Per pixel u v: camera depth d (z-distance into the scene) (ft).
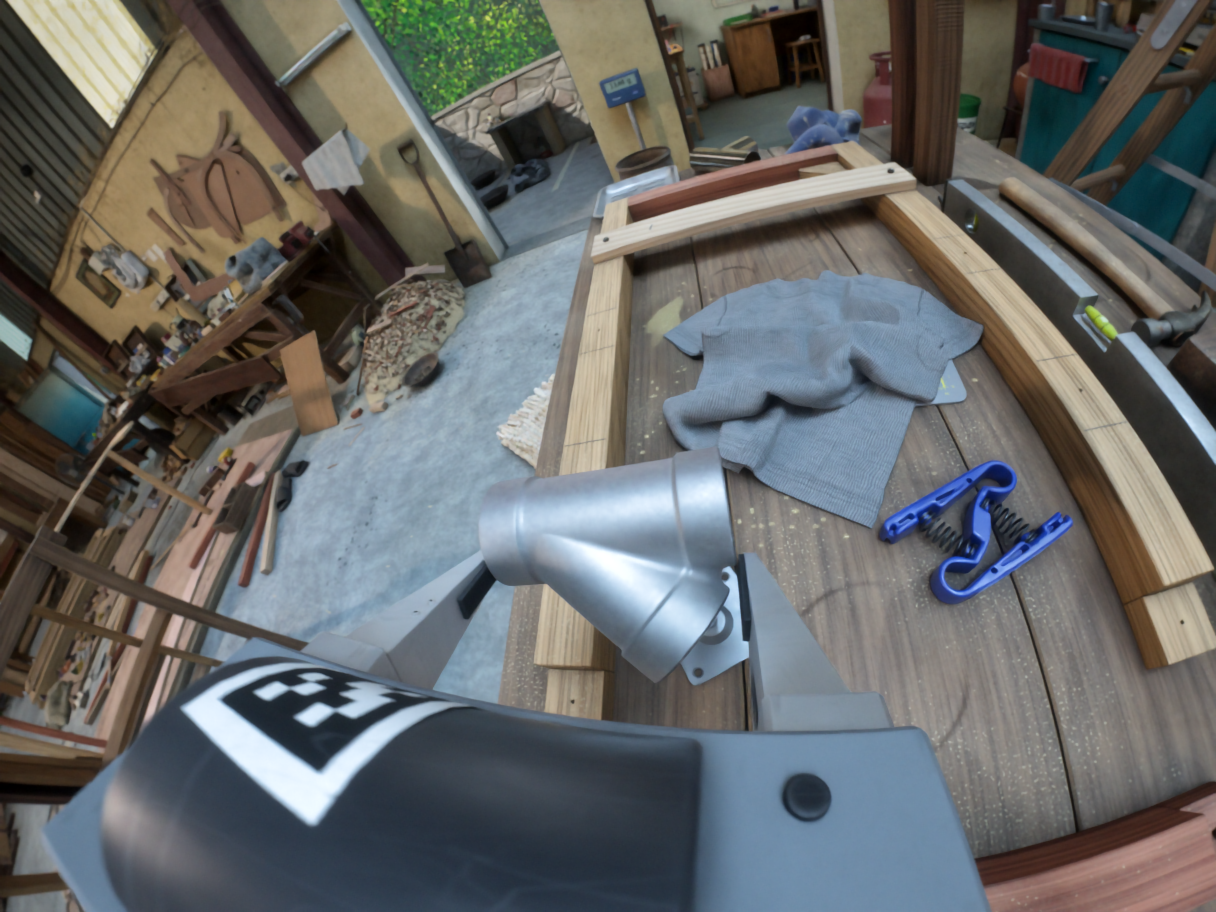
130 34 4.011
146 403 9.941
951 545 0.814
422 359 7.264
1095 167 3.287
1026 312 0.927
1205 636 0.425
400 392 7.255
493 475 5.051
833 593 0.875
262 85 5.379
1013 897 0.340
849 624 0.823
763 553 0.992
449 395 6.523
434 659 0.360
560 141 14.704
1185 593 0.484
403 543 4.916
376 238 8.426
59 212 6.614
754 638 0.319
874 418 1.076
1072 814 0.433
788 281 1.551
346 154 6.208
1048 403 0.813
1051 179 2.038
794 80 11.970
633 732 0.178
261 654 0.223
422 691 0.205
